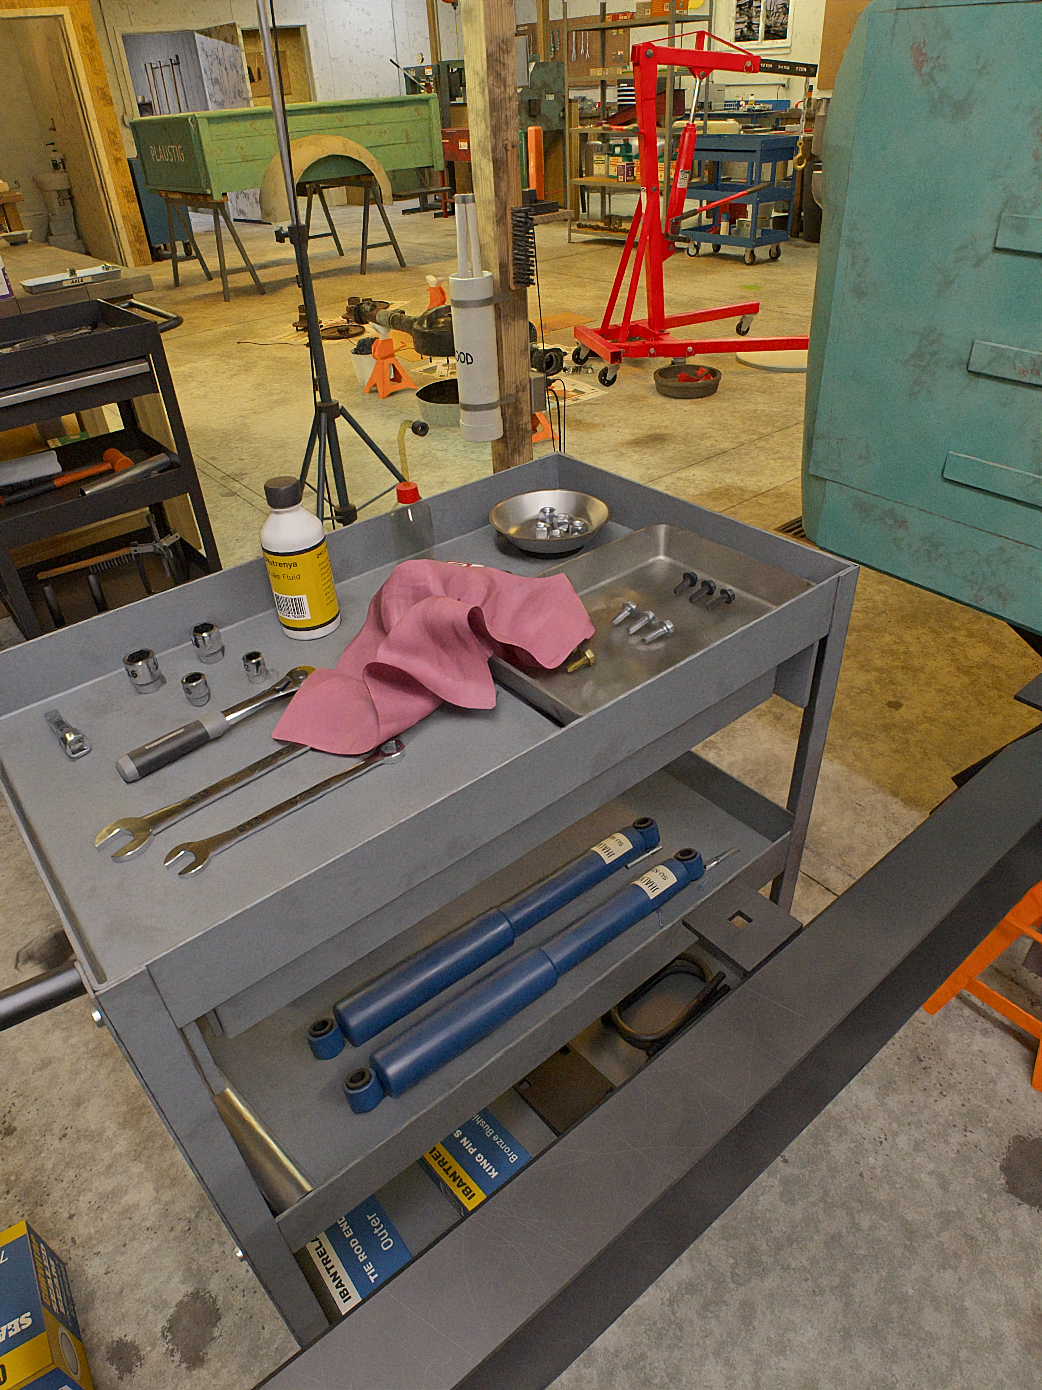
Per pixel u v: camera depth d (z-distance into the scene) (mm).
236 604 949
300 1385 400
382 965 1005
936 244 946
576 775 708
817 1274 1099
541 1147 1121
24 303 2280
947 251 940
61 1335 1007
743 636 781
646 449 3508
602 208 7962
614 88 10942
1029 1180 1174
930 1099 1280
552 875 1052
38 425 3318
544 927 1038
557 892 1033
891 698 2088
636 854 1100
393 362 4256
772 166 9609
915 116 906
